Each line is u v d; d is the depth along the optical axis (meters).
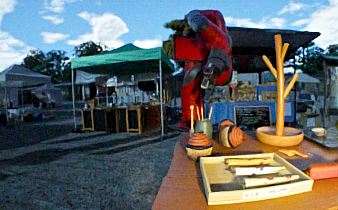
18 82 6.958
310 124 3.701
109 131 4.378
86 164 2.161
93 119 4.238
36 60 30.689
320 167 0.224
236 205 0.205
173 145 3.066
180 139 0.566
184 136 0.604
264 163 0.308
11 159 2.026
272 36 2.826
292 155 0.353
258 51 3.684
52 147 2.857
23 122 6.006
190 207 0.210
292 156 0.347
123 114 4.116
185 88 0.967
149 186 1.644
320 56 4.187
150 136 3.793
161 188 0.263
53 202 1.221
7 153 2.256
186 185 0.270
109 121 4.178
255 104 3.773
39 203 1.154
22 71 5.712
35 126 5.075
